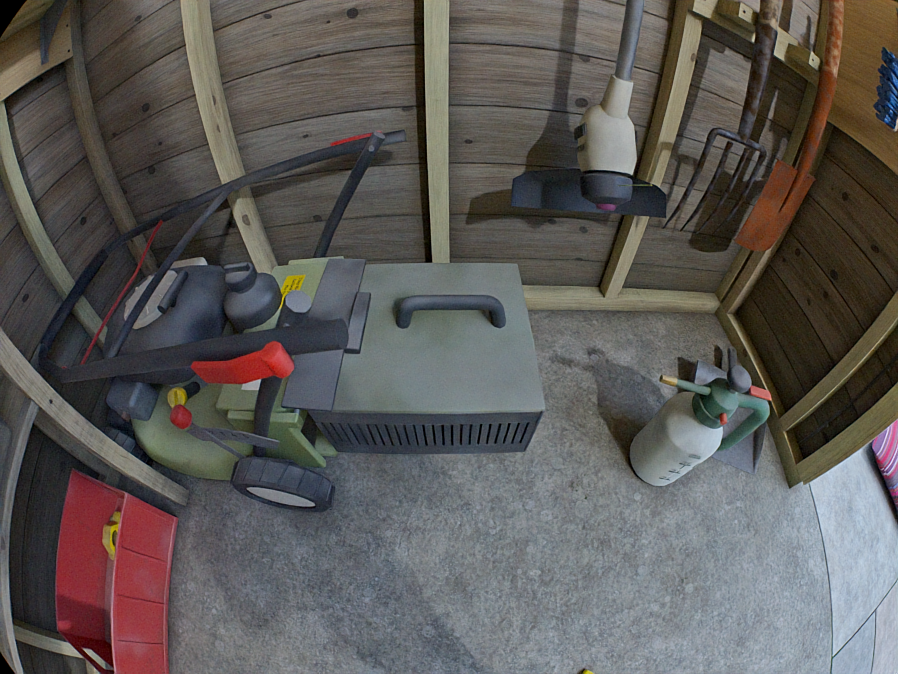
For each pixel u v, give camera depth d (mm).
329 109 516
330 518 560
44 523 240
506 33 428
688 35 355
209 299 485
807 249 557
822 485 555
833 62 208
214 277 511
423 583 500
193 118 457
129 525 357
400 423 473
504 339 528
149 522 413
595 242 787
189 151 512
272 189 629
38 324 317
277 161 581
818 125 323
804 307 590
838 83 265
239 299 495
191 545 477
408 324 531
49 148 239
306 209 681
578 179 576
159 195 569
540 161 629
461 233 763
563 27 413
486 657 418
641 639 417
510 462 647
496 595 490
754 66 297
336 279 584
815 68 256
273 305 529
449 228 751
